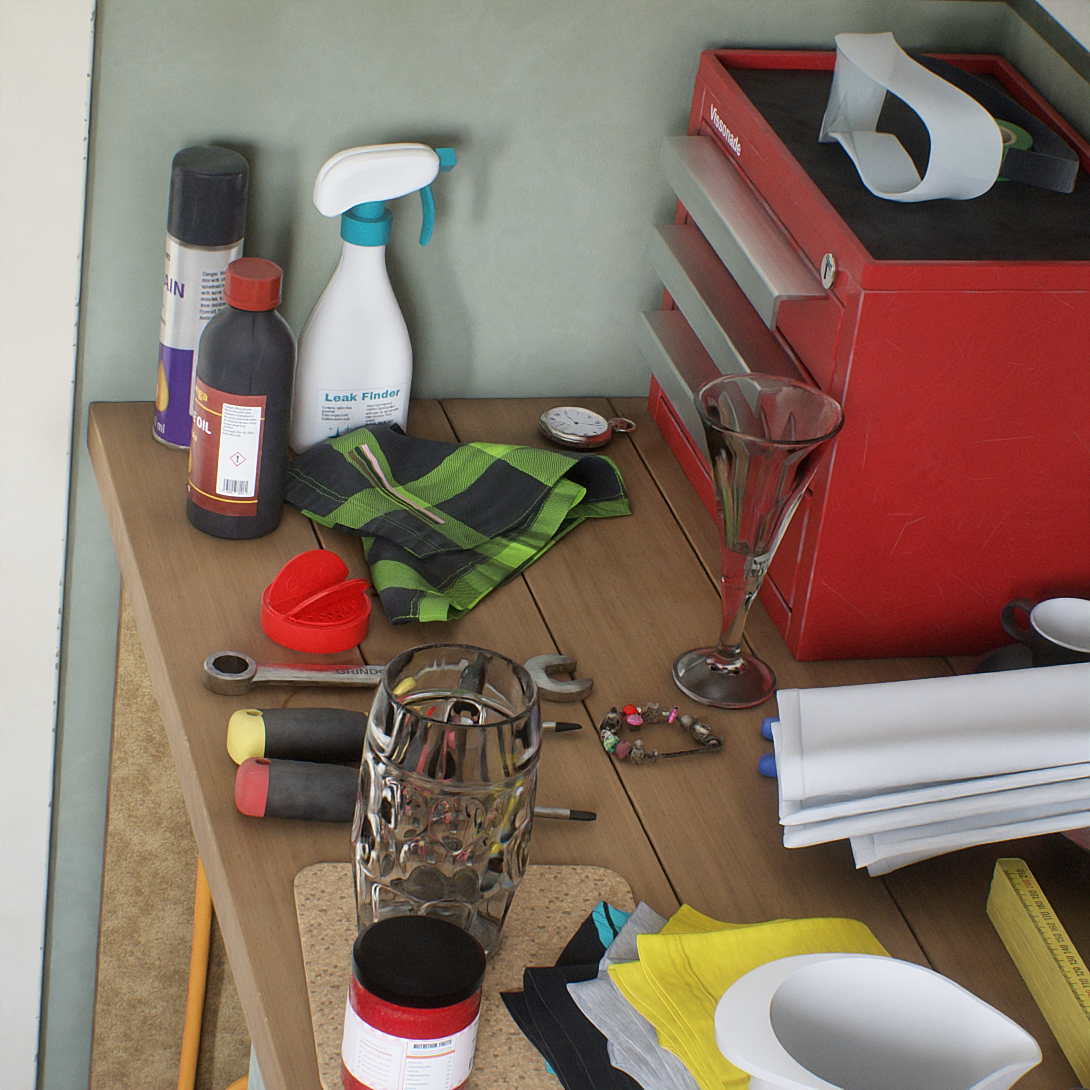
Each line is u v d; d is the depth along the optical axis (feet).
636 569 6.924
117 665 7.607
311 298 7.315
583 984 5.514
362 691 6.369
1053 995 5.655
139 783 7.759
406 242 7.306
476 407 7.498
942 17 7.365
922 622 6.694
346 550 6.847
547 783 6.162
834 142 6.869
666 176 7.055
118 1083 8.186
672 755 6.270
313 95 7.075
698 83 7.182
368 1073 5.197
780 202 6.695
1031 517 6.632
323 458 7.031
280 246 7.233
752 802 6.189
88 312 7.195
